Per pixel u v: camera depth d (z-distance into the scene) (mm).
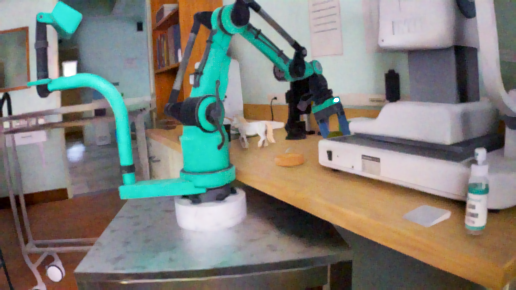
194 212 705
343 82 1390
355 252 1441
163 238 679
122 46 7876
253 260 572
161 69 2643
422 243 423
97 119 1631
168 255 605
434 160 537
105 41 7689
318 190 671
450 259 383
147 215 814
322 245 603
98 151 6831
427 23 574
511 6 724
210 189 727
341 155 732
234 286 566
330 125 1437
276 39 1776
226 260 578
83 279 545
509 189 423
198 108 705
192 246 638
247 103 2148
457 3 560
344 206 574
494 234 393
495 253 347
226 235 680
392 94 782
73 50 10301
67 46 7312
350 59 1334
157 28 2720
